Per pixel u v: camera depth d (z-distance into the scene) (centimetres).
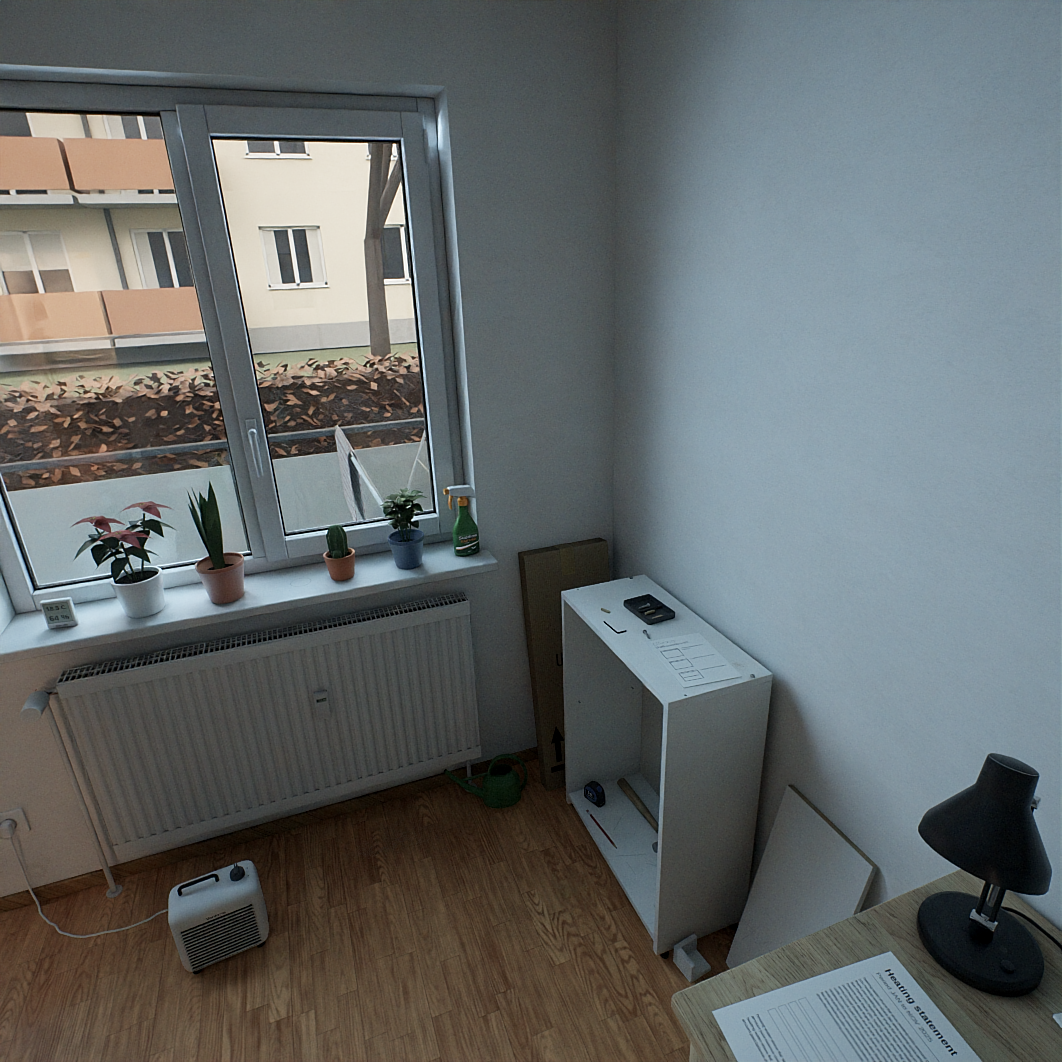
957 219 100.7
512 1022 164.4
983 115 94.8
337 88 166.9
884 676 128.5
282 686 196.4
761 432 150.3
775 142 132.3
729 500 165.6
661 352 183.6
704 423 170.2
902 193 108.5
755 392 150.0
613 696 218.3
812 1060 86.7
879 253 114.3
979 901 99.0
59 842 198.8
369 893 200.1
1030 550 98.6
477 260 185.2
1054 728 99.5
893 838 133.1
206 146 163.3
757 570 159.7
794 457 141.7
